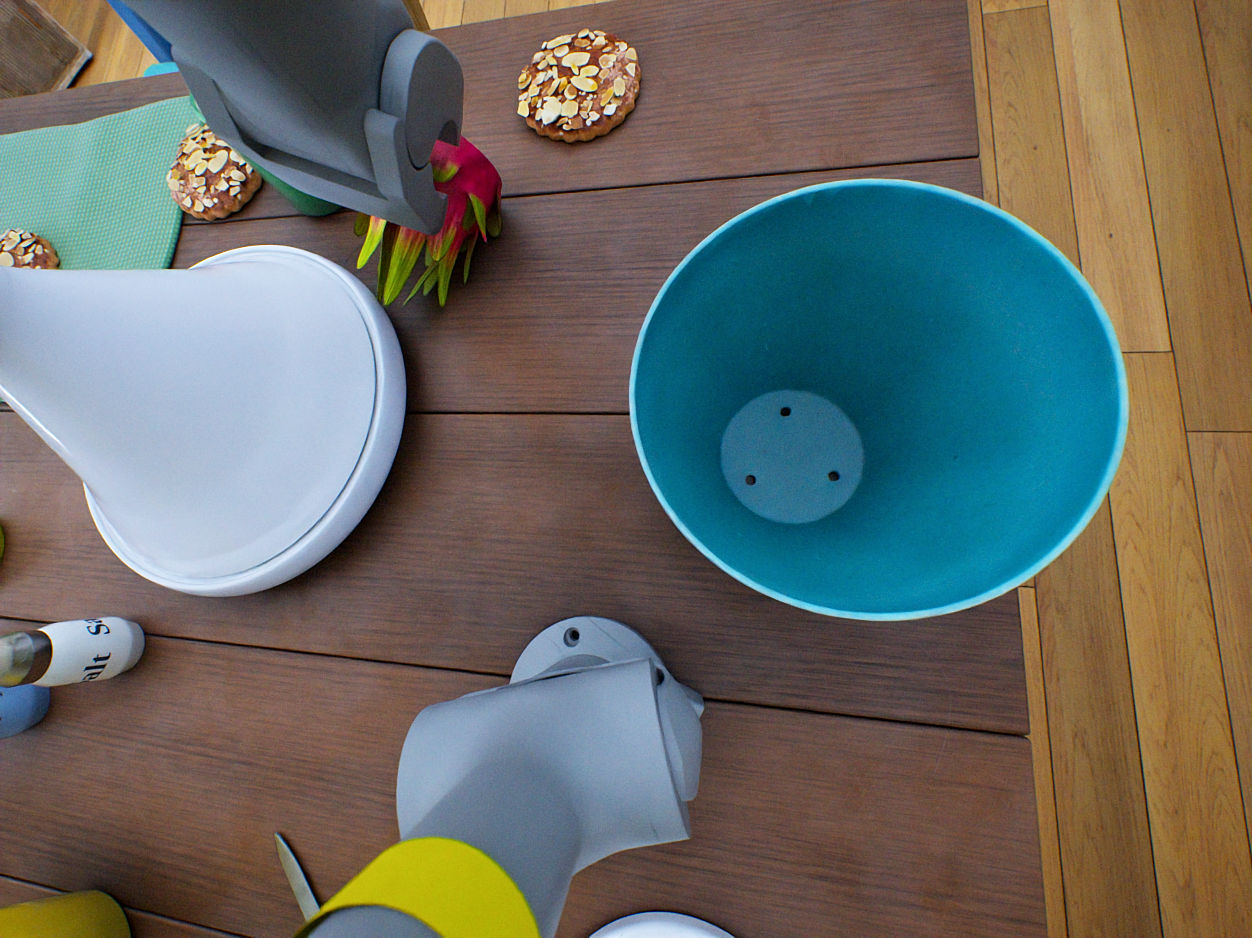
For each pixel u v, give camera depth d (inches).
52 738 14.63
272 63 5.69
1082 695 34.09
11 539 16.36
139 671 14.50
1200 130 39.47
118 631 13.97
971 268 8.46
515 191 15.15
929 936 9.89
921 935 9.92
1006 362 8.65
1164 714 33.04
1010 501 8.16
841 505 11.48
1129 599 34.58
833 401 11.91
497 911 3.64
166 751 13.85
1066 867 32.54
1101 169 40.36
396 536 13.74
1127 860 32.03
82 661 13.02
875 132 13.30
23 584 15.91
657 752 6.57
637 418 8.35
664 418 10.38
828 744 10.85
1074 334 7.45
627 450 12.95
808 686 11.12
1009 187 41.47
